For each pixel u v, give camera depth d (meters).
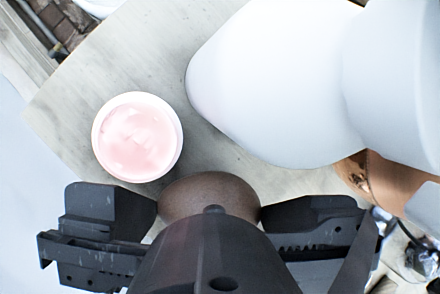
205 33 0.198
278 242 0.109
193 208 0.168
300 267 0.103
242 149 0.222
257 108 0.073
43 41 0.794
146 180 0.174
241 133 0.084
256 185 0.231
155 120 0.163
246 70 0.072
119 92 0.193
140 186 0.210
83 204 0.118
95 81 0.187
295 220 0.139
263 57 0.067
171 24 0.191
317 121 0.061
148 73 0.195
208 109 0.114
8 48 0.457
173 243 0.073
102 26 0.180
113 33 0.183
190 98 0.180
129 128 0.162
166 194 0.180
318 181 0.246
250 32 0.072
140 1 0.182
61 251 0.098
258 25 0.070
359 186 0.152
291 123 0.067
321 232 0.110
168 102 0.202
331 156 0.073
